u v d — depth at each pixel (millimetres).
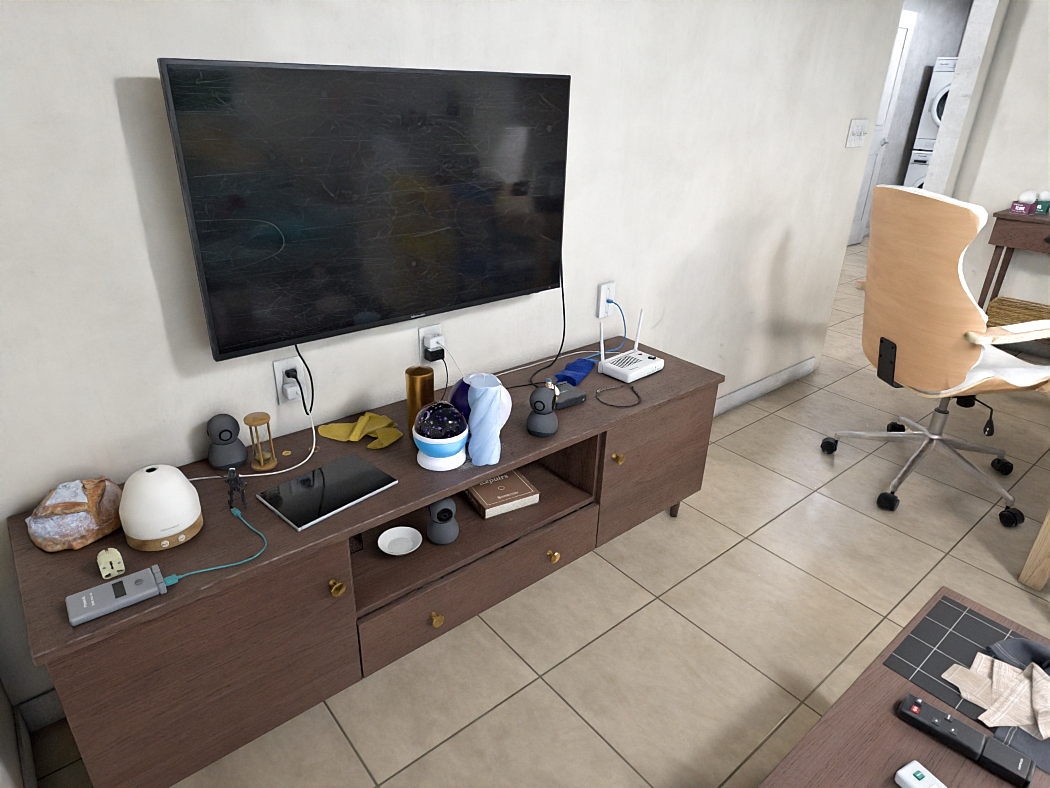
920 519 2306
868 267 2382
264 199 1301
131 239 1277
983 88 3690
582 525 1837
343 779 1395
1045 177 3585
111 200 1235
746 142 2444
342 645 1407
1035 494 2471
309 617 1323
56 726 1491
